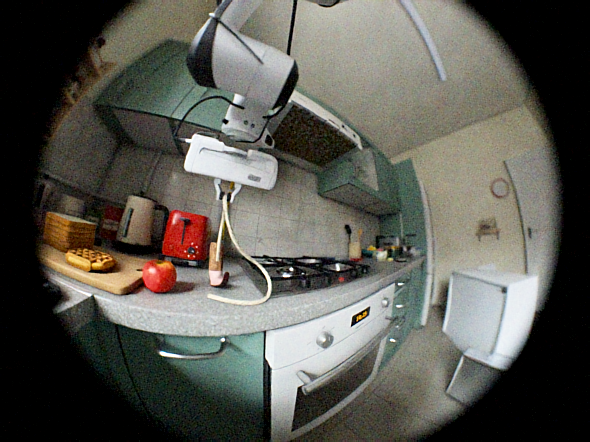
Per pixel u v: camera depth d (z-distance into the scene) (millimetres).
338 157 933
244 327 169
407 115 1440
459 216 1251
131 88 236
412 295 780
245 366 169
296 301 257
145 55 239
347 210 1338
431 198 1689
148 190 499
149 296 128
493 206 804
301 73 1186
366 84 1192
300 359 197
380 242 1354
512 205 548
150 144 487
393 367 495
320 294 304
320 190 1131
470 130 1058
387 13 379
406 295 705
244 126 216
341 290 332
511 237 519
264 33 724
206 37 76
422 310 923
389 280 456
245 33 699
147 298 120
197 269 357
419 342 659
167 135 453
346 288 347
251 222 807
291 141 819
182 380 92
